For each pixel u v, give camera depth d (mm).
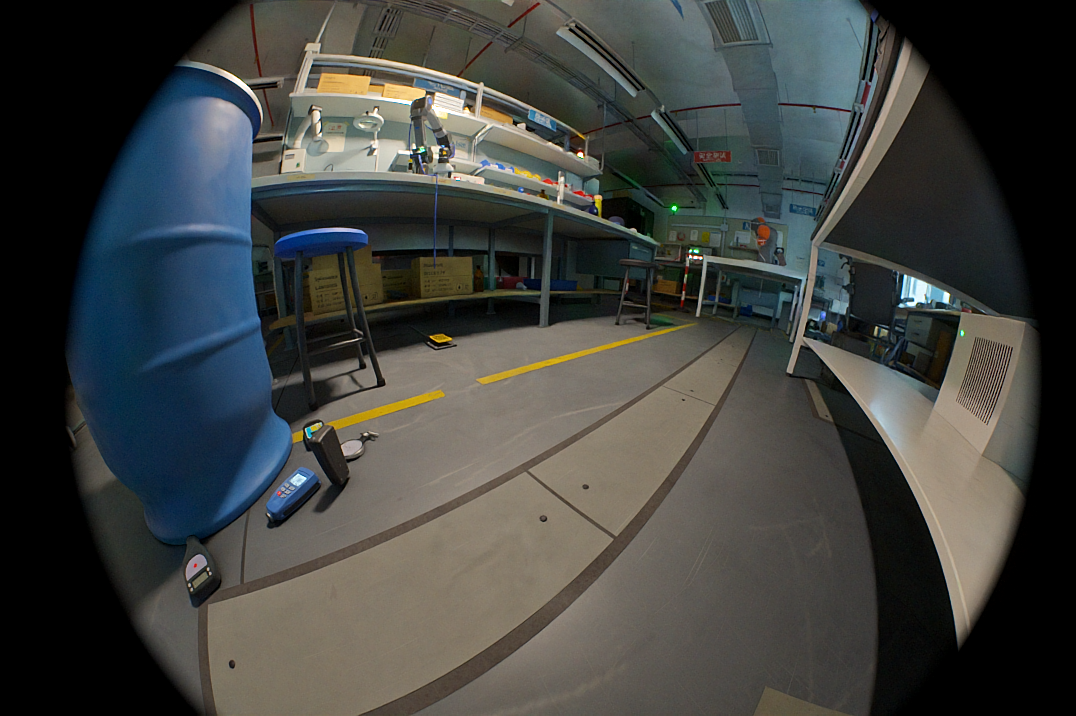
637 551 302
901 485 267
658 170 4746
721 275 3252
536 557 293
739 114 1959
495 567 274
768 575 226
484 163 1443
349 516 299
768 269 2076
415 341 1224
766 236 2003
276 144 1733
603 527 343
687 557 284
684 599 226
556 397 736
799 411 686
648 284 1713
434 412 617
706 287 5849
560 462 479
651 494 402
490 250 1849
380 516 316
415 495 369
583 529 339
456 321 1727
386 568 240
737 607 198
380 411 593
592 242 2320
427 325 1594
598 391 786
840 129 1062
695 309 4070
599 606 230
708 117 2302
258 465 281
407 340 1240
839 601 140
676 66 1480
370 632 158
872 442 462
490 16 951
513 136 1427
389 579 228
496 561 282
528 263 2910
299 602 150
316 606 157
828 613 135
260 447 300
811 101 1024
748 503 361
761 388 872
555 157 1801
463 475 429
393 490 370
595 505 383
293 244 402
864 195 274
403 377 804
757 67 744
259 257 1104
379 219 1216
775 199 3134
